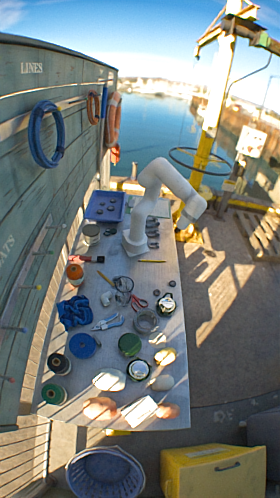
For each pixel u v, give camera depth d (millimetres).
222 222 2955
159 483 719
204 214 3039
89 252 1094
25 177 534
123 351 685
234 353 1559
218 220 2968
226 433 1027
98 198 1467
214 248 2519
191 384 1354
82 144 1082
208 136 1734
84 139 1102
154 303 919
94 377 595
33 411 500
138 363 664
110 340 769
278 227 3123
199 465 529
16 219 519
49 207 766
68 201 1006
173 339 800
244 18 658
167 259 1123
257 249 2401
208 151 1865
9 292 500
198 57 2077
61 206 909
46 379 606
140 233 1041
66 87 645
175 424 540
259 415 891
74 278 864
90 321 809
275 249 2671
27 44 289
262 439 710
